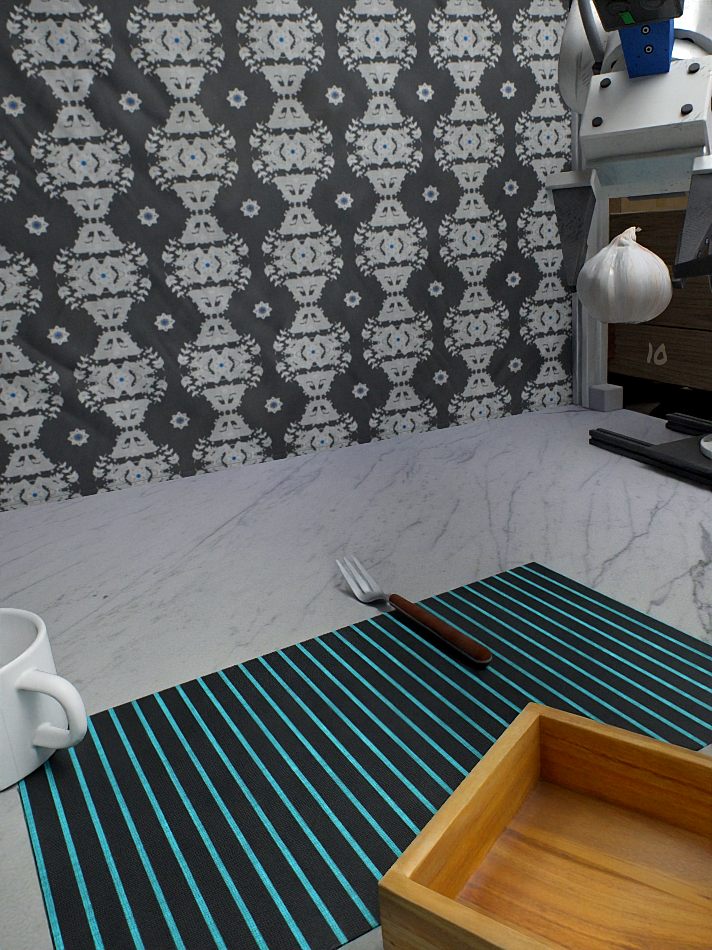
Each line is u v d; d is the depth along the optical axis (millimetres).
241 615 689
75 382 1016
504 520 848
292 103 1029
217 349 1072
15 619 559
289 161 1046
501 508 882
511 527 827
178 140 990
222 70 989
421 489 967
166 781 485
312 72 1029
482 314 1208
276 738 516
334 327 1126
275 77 1014
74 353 1006
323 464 1102
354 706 543
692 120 436
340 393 1154
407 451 1128
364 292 1130
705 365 1708
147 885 408
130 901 399
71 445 1033
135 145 973
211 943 371
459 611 660
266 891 398
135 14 939
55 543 896
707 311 1671
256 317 1081
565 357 1284
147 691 586
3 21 892
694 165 447
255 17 988
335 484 1013
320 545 825
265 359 1100
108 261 995
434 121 1106
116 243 993
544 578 705
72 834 448
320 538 843
